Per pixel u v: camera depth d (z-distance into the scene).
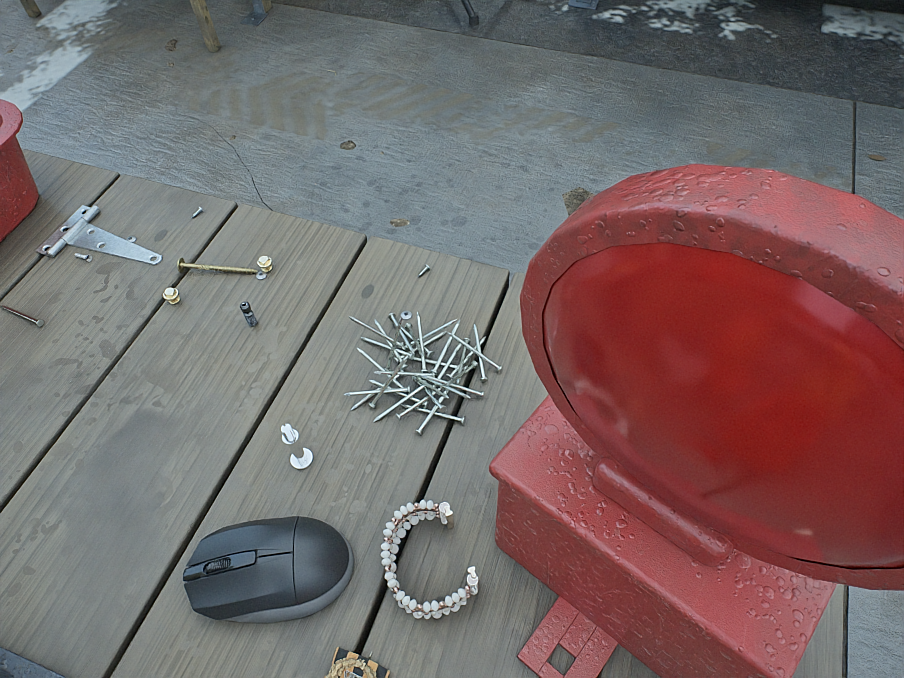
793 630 0.290
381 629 0.416
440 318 0.558
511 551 0.426
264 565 0.408
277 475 0.479
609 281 0.221
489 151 1.693
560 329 0.258
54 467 0.488
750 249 0.181
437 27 2.046
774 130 1.707
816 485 0.207
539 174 1.636
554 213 1.555
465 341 0.537
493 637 0.411
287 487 0.473
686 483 0.254
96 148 1.750
